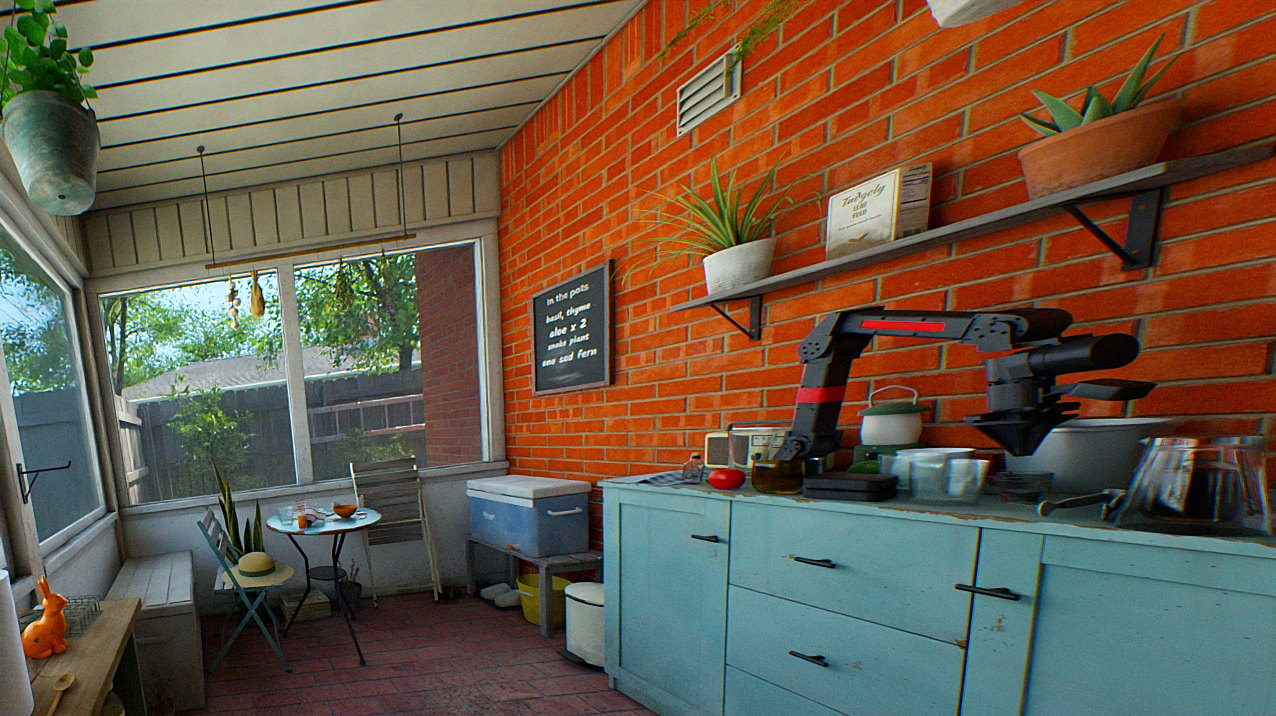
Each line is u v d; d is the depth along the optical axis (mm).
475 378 2642
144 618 1654
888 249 941
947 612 781
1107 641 645
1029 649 706
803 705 997
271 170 2152
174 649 1684
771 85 1201
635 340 1658
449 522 2521
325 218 2299
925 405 1014
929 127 961
